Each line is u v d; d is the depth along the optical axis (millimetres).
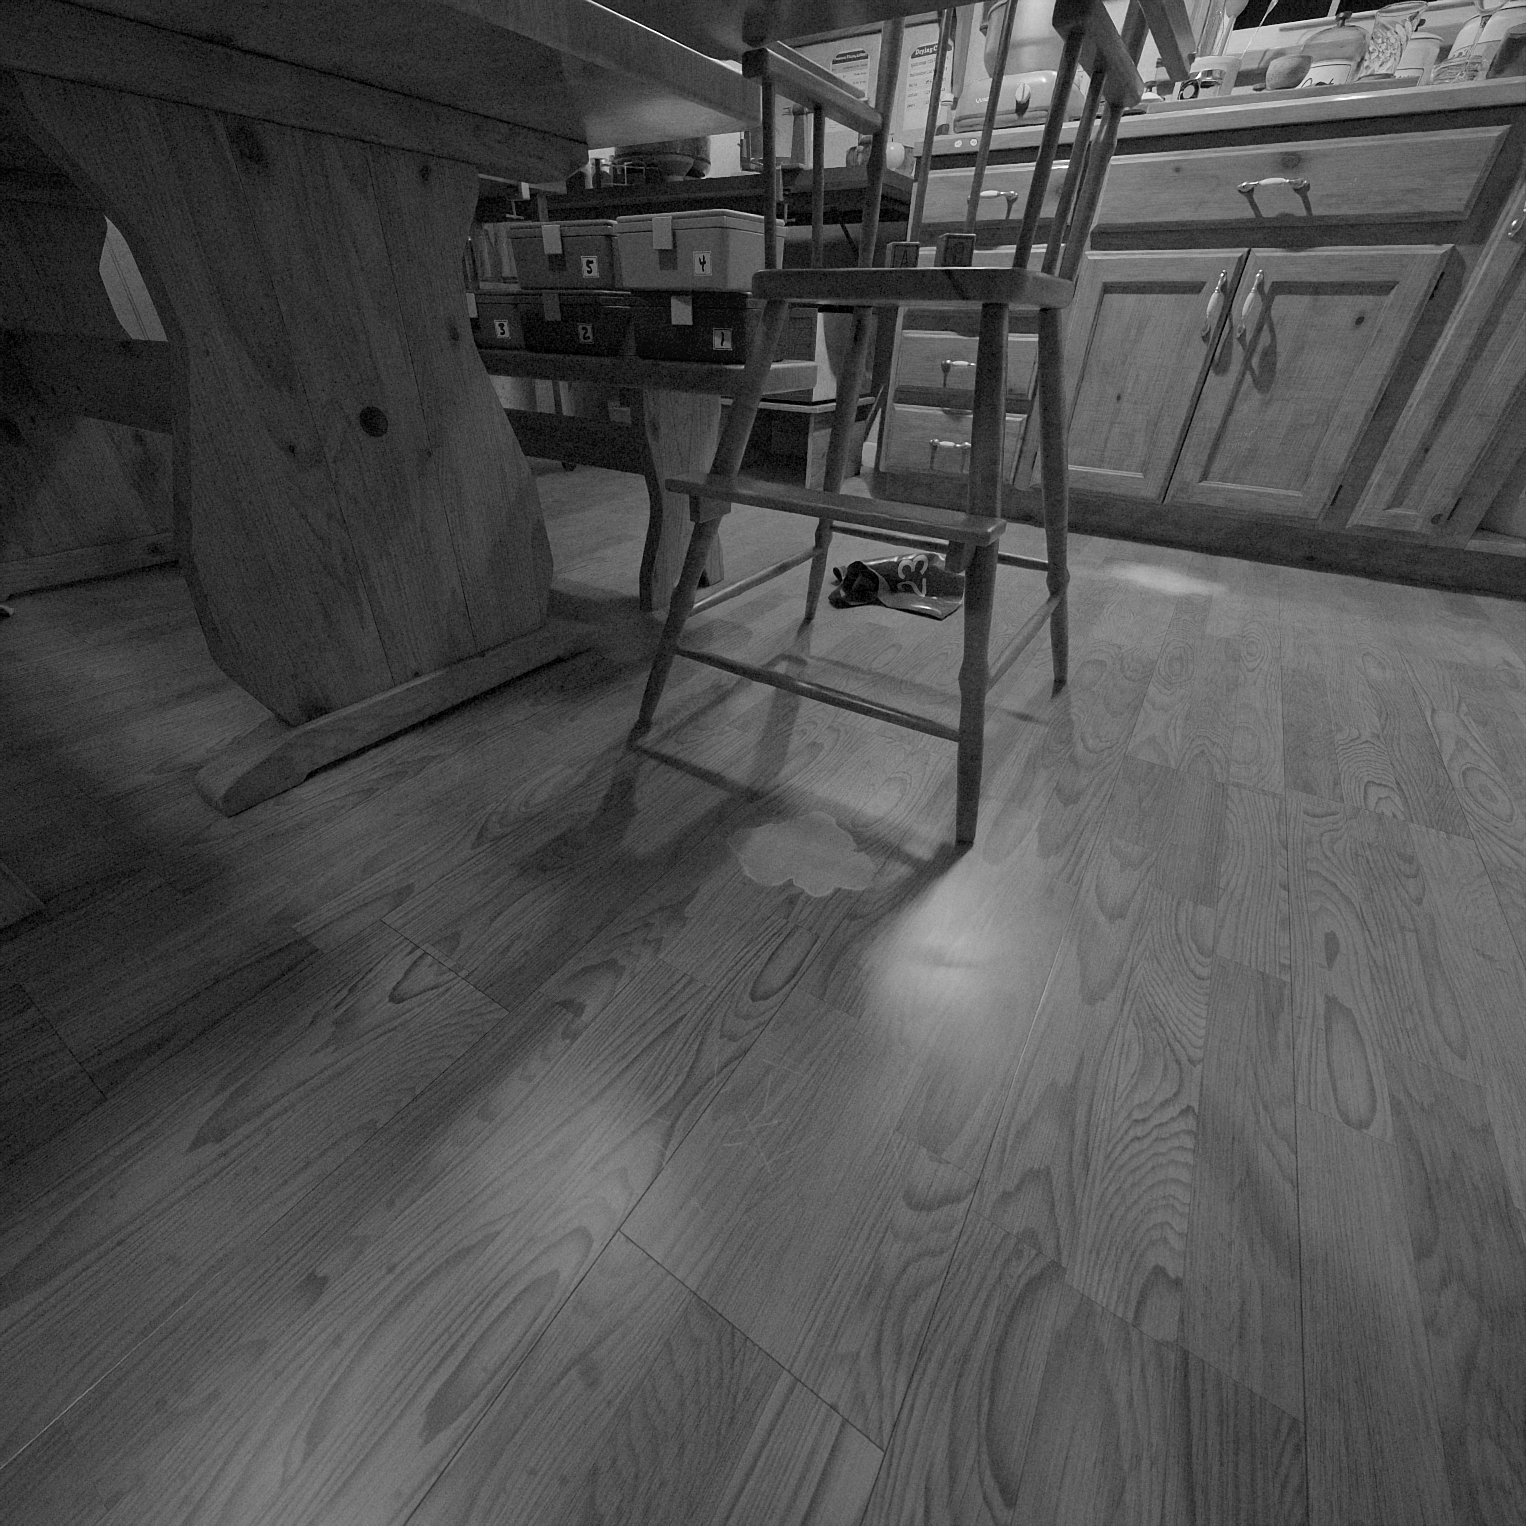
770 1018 592
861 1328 412
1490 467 1479
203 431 681
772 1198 472
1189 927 693
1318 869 772
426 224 792
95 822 795
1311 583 1646
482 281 2184
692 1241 449
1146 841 807
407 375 828
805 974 633
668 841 788
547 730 991
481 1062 552
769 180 722
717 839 793
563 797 855
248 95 621
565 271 1196
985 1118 522
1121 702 1104
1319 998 623
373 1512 345
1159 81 1868
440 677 988
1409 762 969
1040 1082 548
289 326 713
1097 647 1290
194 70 588
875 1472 361
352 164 714
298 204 687
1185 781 916
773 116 696
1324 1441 374
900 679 1157
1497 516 1593
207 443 686
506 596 1056
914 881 741
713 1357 399
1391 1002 621
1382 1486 360
